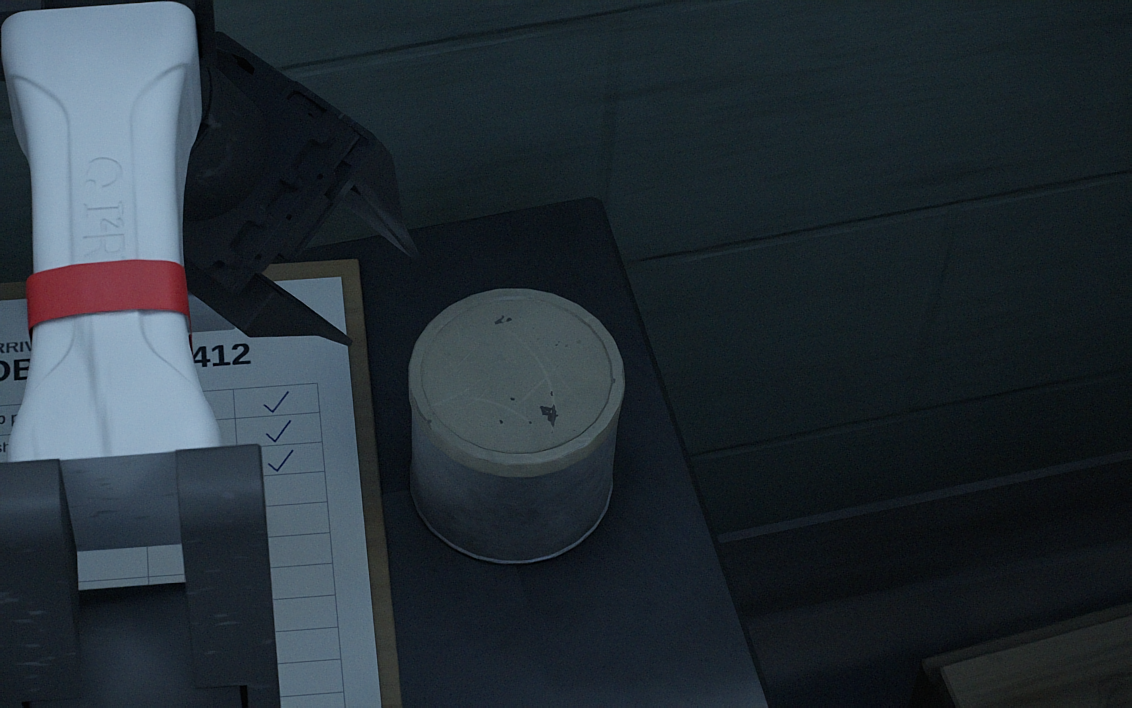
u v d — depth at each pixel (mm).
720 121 1631
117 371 898
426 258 1511
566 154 1622
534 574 1401
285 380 1458
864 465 1977
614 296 1498
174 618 916
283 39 1489
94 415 889
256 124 1143
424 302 1494
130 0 994
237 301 1163
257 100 1161
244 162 1135
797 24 1578
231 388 1455
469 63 1539
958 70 1645
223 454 878
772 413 1894
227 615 889
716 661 1375
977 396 1939
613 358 1365
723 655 1377
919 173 1717
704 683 1368
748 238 1729
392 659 1369
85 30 973
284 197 1149
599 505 1406
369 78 1530
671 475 1435
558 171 1633
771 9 1562
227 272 1147
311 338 1474
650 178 1659
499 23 1519
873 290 1806
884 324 1840
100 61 966
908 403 1925
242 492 872
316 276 1498
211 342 1471
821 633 2098
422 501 1408
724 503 1973
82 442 884
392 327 1485
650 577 1401
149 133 952
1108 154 1748
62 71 963
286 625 1377
